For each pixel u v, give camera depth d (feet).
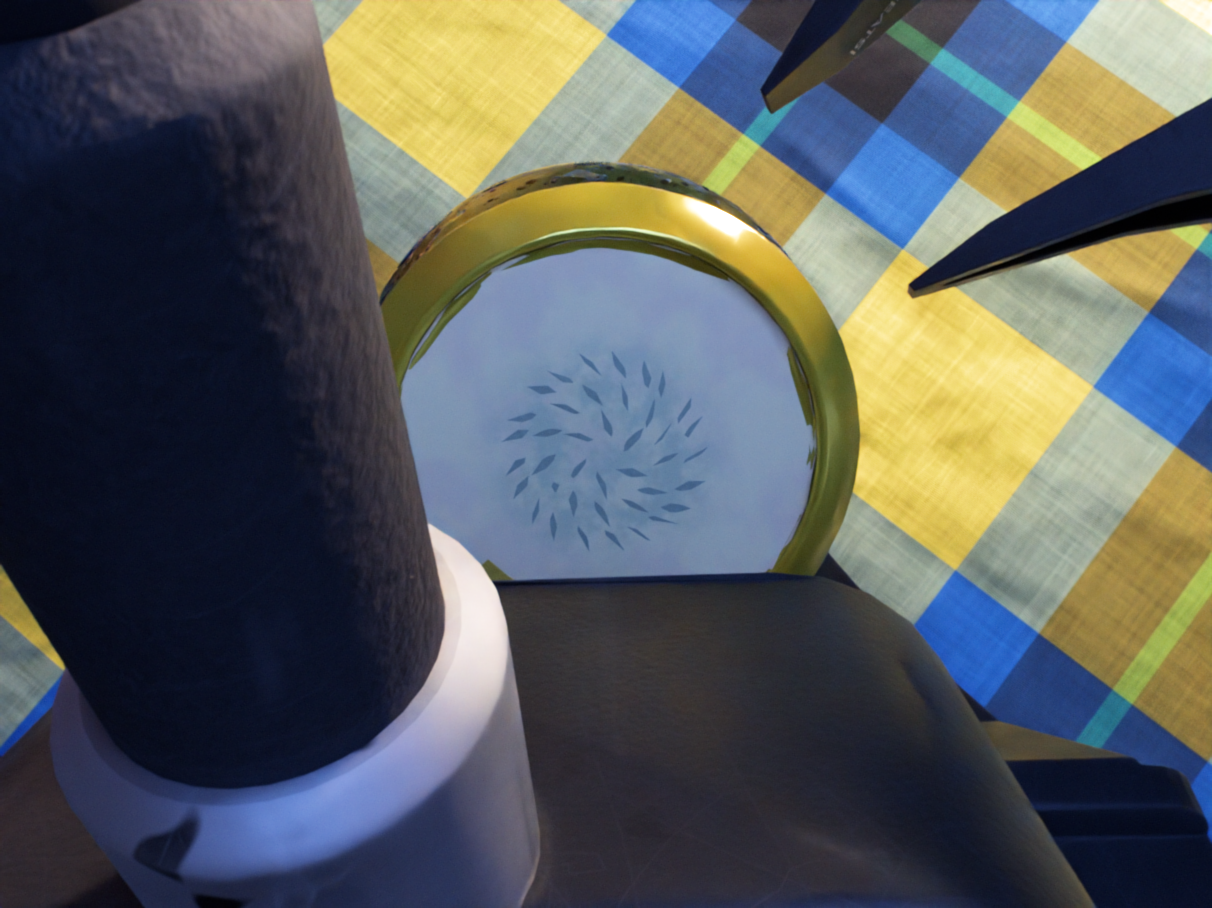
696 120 1.430
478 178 1.425
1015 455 1.349
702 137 1.426
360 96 1.448
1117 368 1.362
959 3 1.446
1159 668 1.303
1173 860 0.368
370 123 1.442
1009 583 1.324
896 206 1.404
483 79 1.447
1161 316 1.371
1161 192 0.506
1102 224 0.526
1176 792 0.367
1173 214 0.584
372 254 1.413
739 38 1.446
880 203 1.405
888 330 1.378
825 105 1.428
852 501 1.345
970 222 1.398
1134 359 1.363
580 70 1.445
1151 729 1.293
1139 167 0.508
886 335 1.377
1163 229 0.596
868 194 1.407
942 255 1.392
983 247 0.542
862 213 1.403
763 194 1.411
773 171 1.416
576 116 1.435
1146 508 1.334
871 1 0.560
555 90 1.442
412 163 1.431
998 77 1.428
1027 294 1.380
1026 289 1.382
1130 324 1.371
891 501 1.344
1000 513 1.338
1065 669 1.306
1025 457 1.348
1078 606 1.317
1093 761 0.376
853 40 0.588
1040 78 1.426
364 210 1.423
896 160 1.413
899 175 1.410
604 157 1.425
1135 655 1.307
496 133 1.435
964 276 0.562
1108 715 1.296
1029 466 1.346
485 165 1.428
